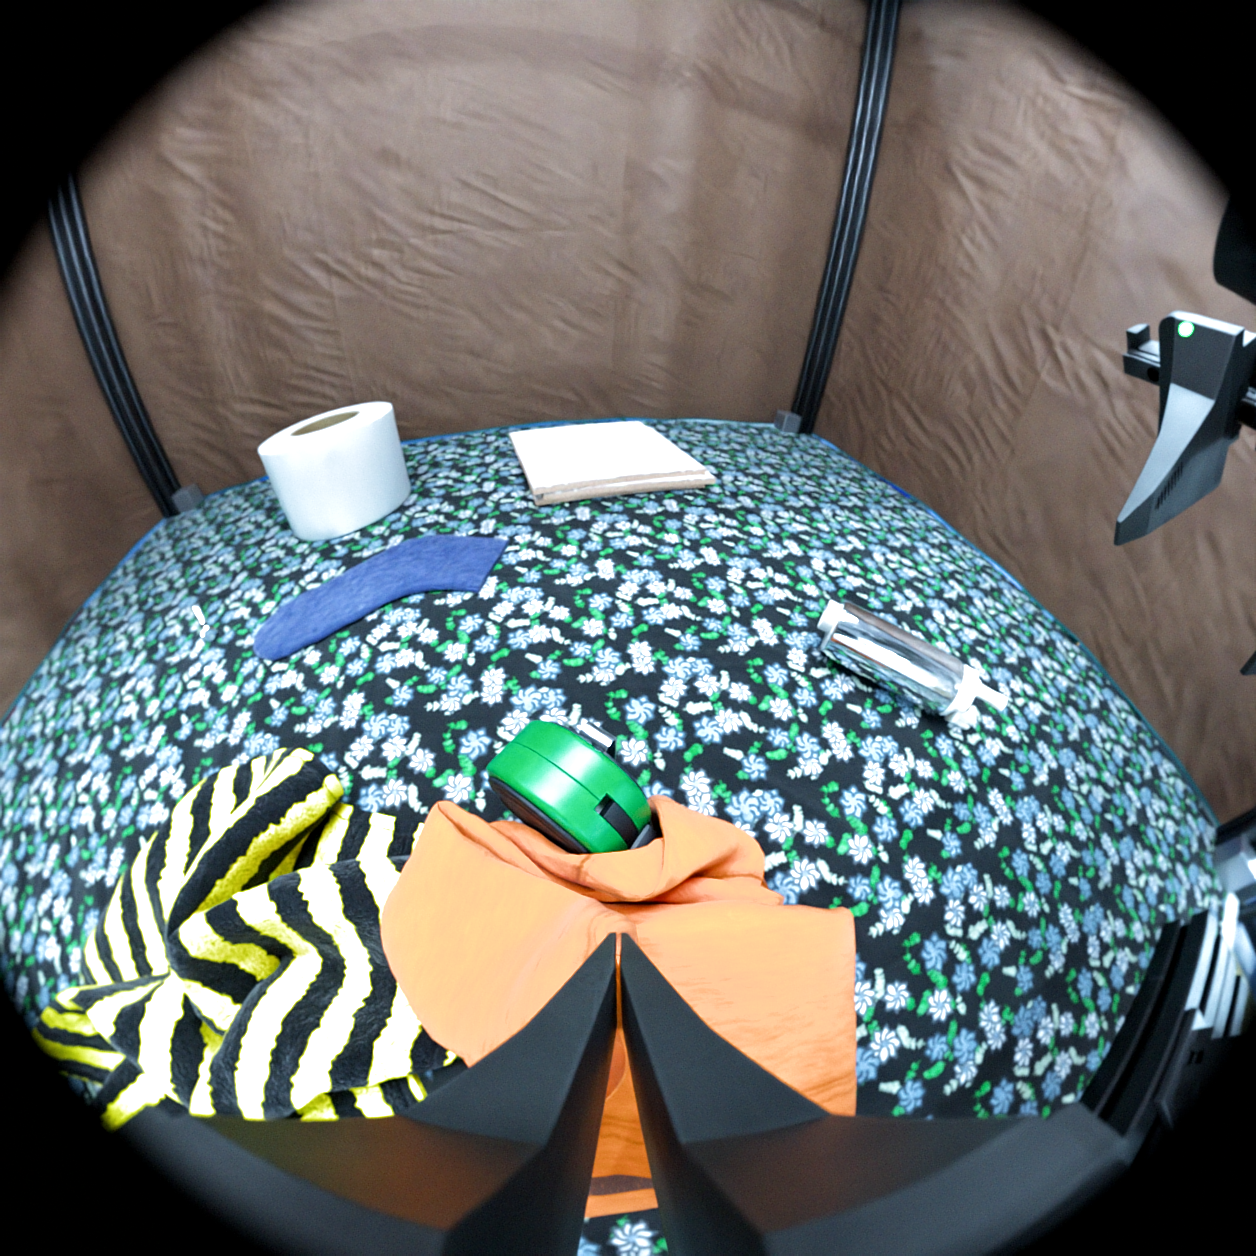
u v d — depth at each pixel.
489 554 0.301
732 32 0.159
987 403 0.356
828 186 0.366
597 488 0.378
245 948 0.075
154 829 0.106
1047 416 0.278
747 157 0.325
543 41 0.151
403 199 0.268
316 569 0.283
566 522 0.354
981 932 0.121
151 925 0.068
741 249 0.443
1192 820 0.128
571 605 0.273
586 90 0.219
